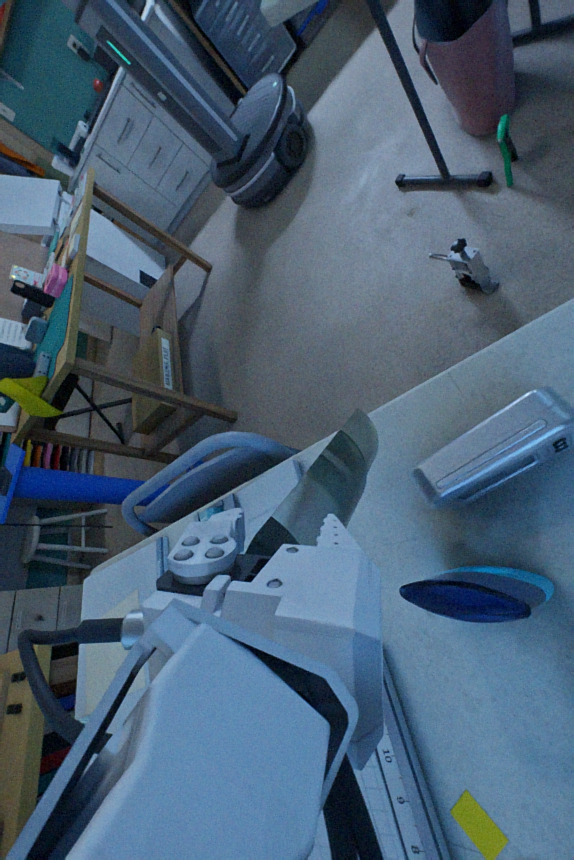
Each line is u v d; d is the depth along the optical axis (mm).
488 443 224
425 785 250
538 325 274
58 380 1177
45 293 1465
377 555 321
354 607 81
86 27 1390
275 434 1499
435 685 266
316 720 59
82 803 50
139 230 2800
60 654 2302
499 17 877
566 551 233
